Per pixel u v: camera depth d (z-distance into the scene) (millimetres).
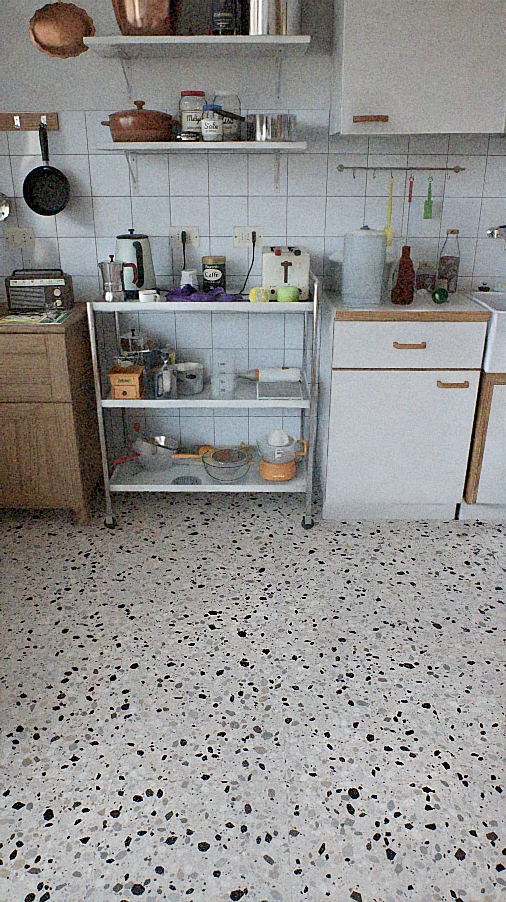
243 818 1387
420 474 2448
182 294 2308
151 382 2610
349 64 2009
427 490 2474
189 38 2017
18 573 2242
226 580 2208
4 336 2214
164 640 1924
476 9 1946
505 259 2552
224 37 2015
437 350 2259
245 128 2373
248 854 1312
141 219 2501
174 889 1244
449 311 2186
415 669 1809
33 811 1399
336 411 2350
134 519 2594
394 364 2279
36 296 2427
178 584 2186
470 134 2184
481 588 2162
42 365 2258
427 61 2003
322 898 1228
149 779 1478
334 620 2010
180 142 2148
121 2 2021
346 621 2006
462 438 2389
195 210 2487
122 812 1399
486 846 1323
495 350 2237
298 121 2362
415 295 2463
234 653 1872
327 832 1356
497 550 2379
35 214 2495
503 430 2376
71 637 1934
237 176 2438
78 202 2477
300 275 2253
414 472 2445
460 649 1885
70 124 2369
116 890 1242
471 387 2311
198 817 1389
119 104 2349
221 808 1410
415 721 1636
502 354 2243
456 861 1294
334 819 1384
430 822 1376
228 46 2084
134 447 2687
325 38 2262
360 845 1329
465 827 1364
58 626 1981
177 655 1864
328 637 1937
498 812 1396
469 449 2471
